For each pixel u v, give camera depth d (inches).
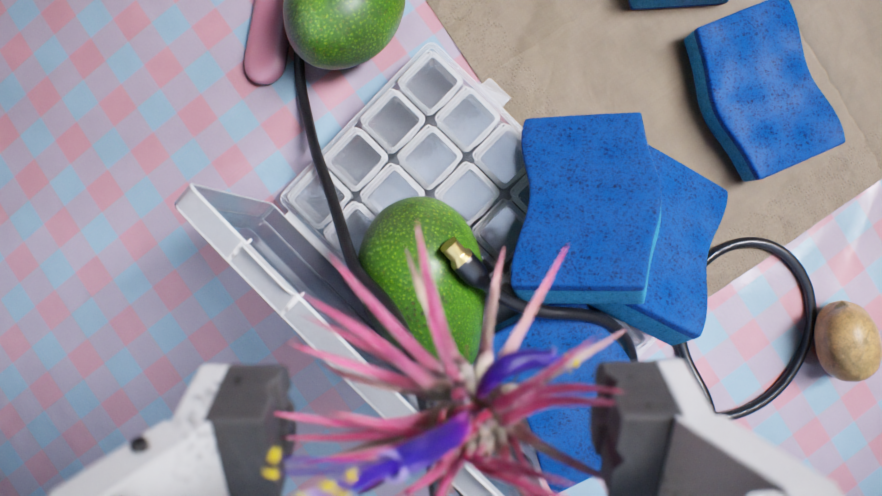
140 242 16.53
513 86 15.84
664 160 14.49
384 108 16.08
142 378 16.69
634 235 12.06
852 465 15.87
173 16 16.24
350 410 16.45
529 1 15.74
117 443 16.81
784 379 15.64
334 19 13.36
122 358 16.69
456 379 4.48
